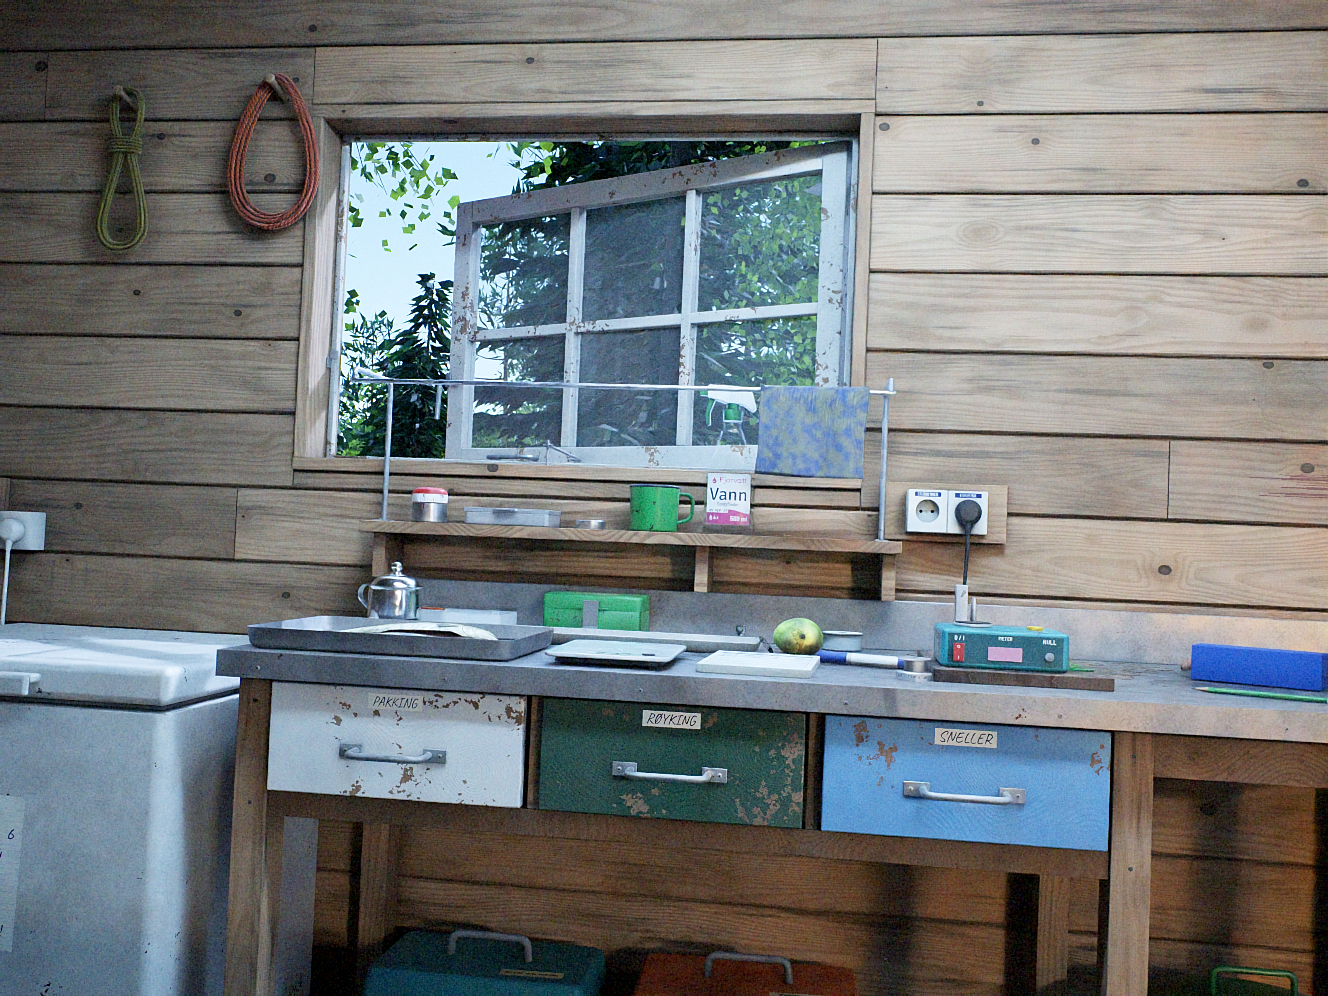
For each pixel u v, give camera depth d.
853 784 1.525
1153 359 2.065
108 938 1.641
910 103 2.136
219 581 2.280
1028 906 2.057
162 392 2.311
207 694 1.753
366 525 2.109
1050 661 1.606
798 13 2.170
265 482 2.274
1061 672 1.613
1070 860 1.507
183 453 2.299
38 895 1.657
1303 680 1.684
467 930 1.979
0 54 2.386
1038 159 2.102
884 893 2.090
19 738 1.670
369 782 1.611
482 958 1.965
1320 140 2.040
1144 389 2.064
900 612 2.088
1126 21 2.091
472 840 2.194
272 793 1.653
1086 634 2.044
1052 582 2.073
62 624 2.323
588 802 1.570
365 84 2.278
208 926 1.773
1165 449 2.056
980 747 1.505
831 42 2.160
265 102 2.278
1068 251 2.090
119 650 1.846
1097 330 2.078
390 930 2.150
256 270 2.294
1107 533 2.063
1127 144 2.083
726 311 2.399
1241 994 1.719
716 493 2.060
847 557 2.122
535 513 2.080
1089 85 2.095
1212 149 2.063
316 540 2.257
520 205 2.709
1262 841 2.011
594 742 1.572
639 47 2.208
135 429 2.315
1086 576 2.065
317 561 2.255
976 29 2.126
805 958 2.106
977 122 2.119
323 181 2.295
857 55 2.152
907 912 2.084
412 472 2.230
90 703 1.670
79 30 2.364
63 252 2.350
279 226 2.257
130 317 2.326
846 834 1.546
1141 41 2.086
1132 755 1.497
